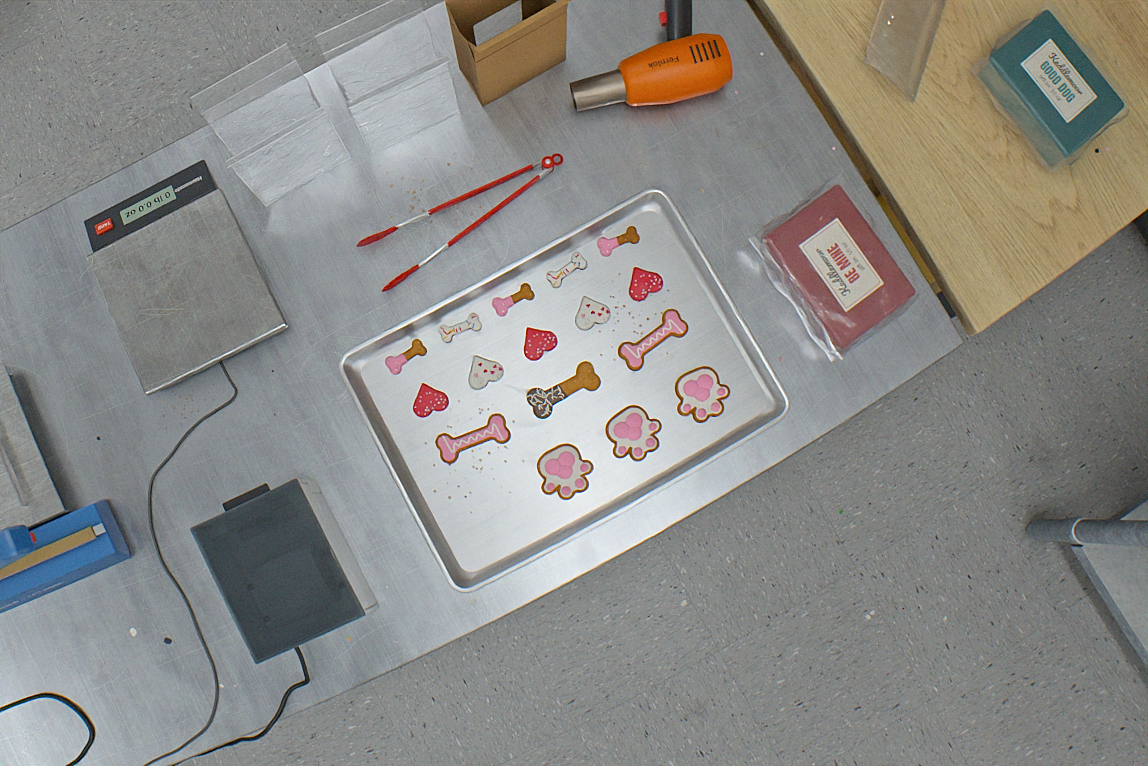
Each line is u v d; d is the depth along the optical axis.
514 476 1.417
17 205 2.632
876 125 1.511
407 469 1.440
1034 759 1.850
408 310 1.523
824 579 2.060
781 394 1.381
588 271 1.502
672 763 1.970
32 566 1.404
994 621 1.961
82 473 1.502
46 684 1.394
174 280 1.533
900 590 2.021
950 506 2.065
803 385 1.401
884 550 2.059
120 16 2.772
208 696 1.363
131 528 1.464
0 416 1.513
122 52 2.736
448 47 1.653
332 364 1.511
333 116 1.641
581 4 1.646
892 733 1.916
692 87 1.515
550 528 1.384
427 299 1.524
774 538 2.110
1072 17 1.515
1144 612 1.715
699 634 2.062
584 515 1.383
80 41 2.764
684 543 2.138
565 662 2.085
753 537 2.118
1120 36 1.491
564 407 1.440
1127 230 2.200
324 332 1.529
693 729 1.990
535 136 1.585
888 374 1.385
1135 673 1.874
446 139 1.603
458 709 2.079
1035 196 1.433
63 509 1.453
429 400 1.461
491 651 2.116
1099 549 1.770
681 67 1.509
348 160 1.614
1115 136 1.440
